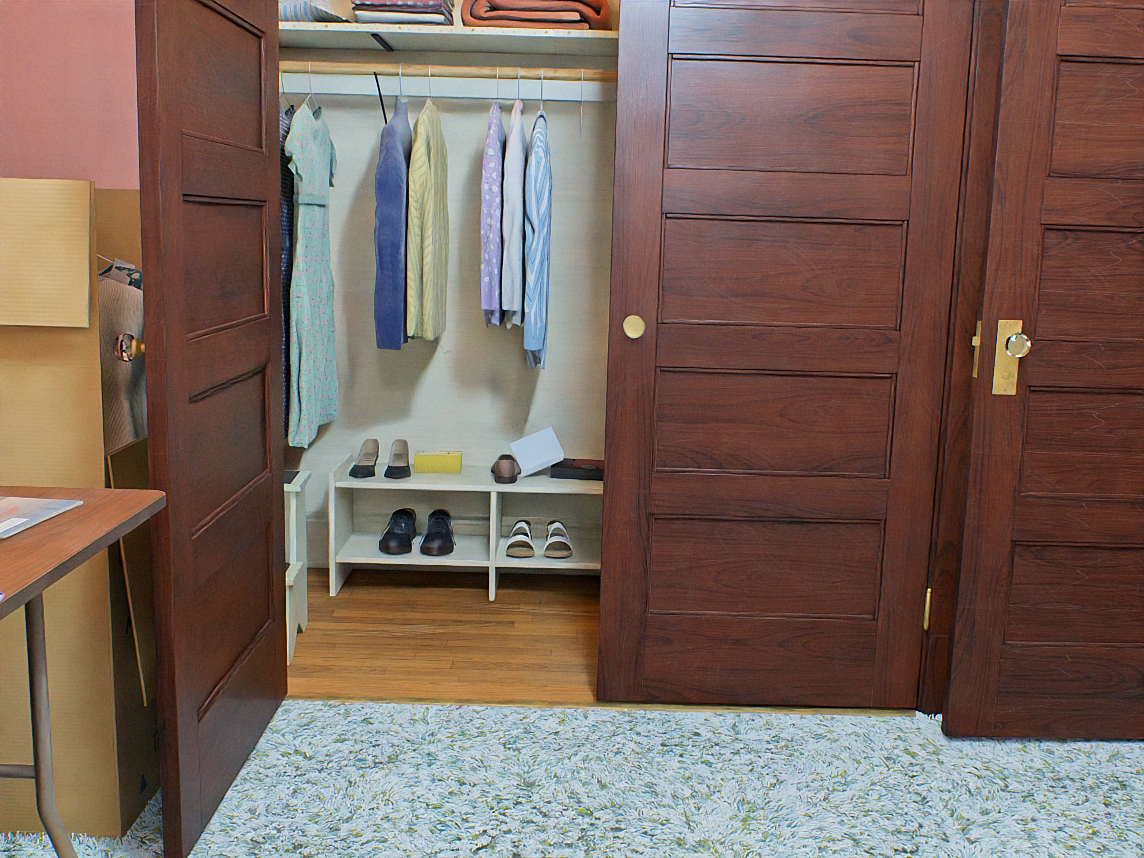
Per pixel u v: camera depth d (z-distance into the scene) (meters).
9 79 2.637
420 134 3.232
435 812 2.348
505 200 3.262
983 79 2.622
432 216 3.276
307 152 3.327
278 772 2.516
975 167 2.656
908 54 2.632
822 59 2.637
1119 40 2.471
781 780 2.535
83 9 2.611
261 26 2.466
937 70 2.637
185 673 2.085
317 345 3.565
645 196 2.685
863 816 2.397
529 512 3.963
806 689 2.890
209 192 2.148
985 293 2.558
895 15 2.617
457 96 3.710
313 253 3.449
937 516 2.815
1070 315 2.582
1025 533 2.654
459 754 2.613
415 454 3.755
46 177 2.675
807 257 2.721
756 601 2.864
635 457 2.789
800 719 2.855
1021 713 2.729
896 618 2.859
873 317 2.745
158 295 1.920
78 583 2.109
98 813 2.186
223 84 2.253
